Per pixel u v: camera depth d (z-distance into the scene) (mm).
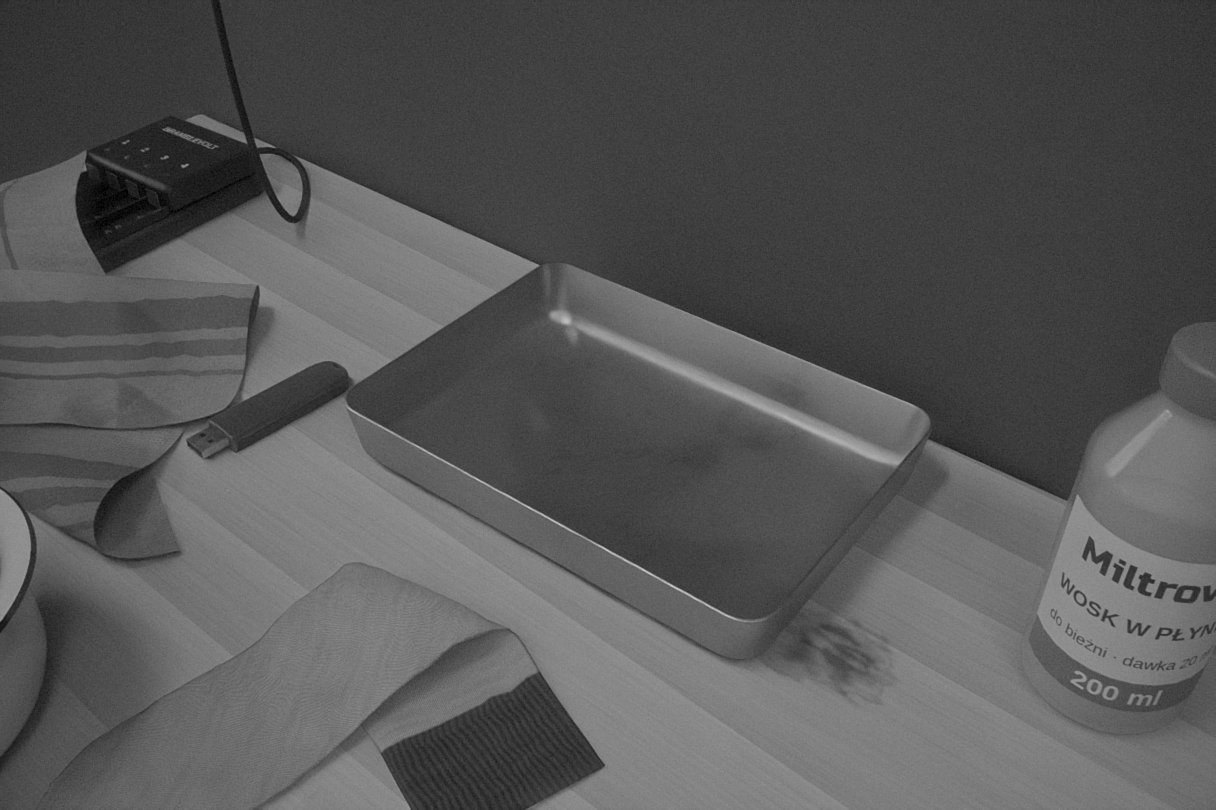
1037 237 426
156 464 484
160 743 373
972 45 408
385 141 650
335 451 491
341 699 384
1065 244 421
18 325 538
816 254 495
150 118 810
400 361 494
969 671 401
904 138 442
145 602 424
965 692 394
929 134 435
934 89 425
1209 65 362
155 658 404
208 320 543
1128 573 339
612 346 549
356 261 612
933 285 465
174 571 436
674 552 443
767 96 473
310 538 450
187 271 603
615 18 504
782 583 431
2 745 353
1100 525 340
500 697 388
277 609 422
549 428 502
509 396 519
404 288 591
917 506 466
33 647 362
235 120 740
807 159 475
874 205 465
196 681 393
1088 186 405
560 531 417
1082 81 389
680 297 560
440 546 447
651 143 525
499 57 561
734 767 370
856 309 495
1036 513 463
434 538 451
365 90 640
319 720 379
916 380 493
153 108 800
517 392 522
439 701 386
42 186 610
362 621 404
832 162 468
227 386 523
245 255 616
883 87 437
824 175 473
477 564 440
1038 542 450
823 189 477
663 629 415
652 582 398
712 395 520
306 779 366
